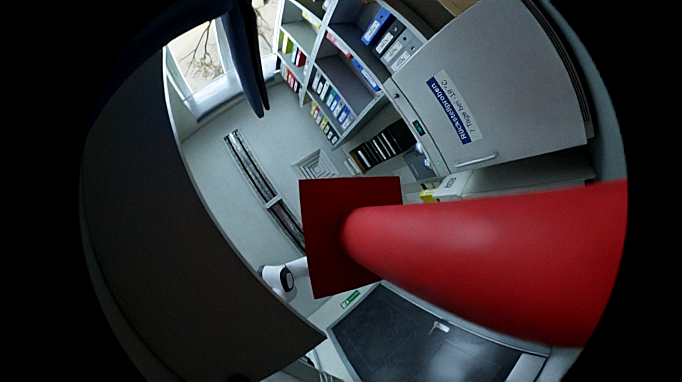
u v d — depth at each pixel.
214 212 1.759
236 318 0.280
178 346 0.154
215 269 0.281
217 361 0.212
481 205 0.139
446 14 0.491
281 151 2.220
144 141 0.188
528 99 0.254
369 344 1.232
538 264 0.058
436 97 0.534
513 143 0.387
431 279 0.151
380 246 0.249
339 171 2.554
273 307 0.327
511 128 0.366
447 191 1.050
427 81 0.514
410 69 0.527
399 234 0.218
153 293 0.166
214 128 1.792
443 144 0.652
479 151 0.528
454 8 0.316
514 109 0.318
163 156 0.231
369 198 0.501
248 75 0.283
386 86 0.672
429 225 0.180
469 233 0.128
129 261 0.131
